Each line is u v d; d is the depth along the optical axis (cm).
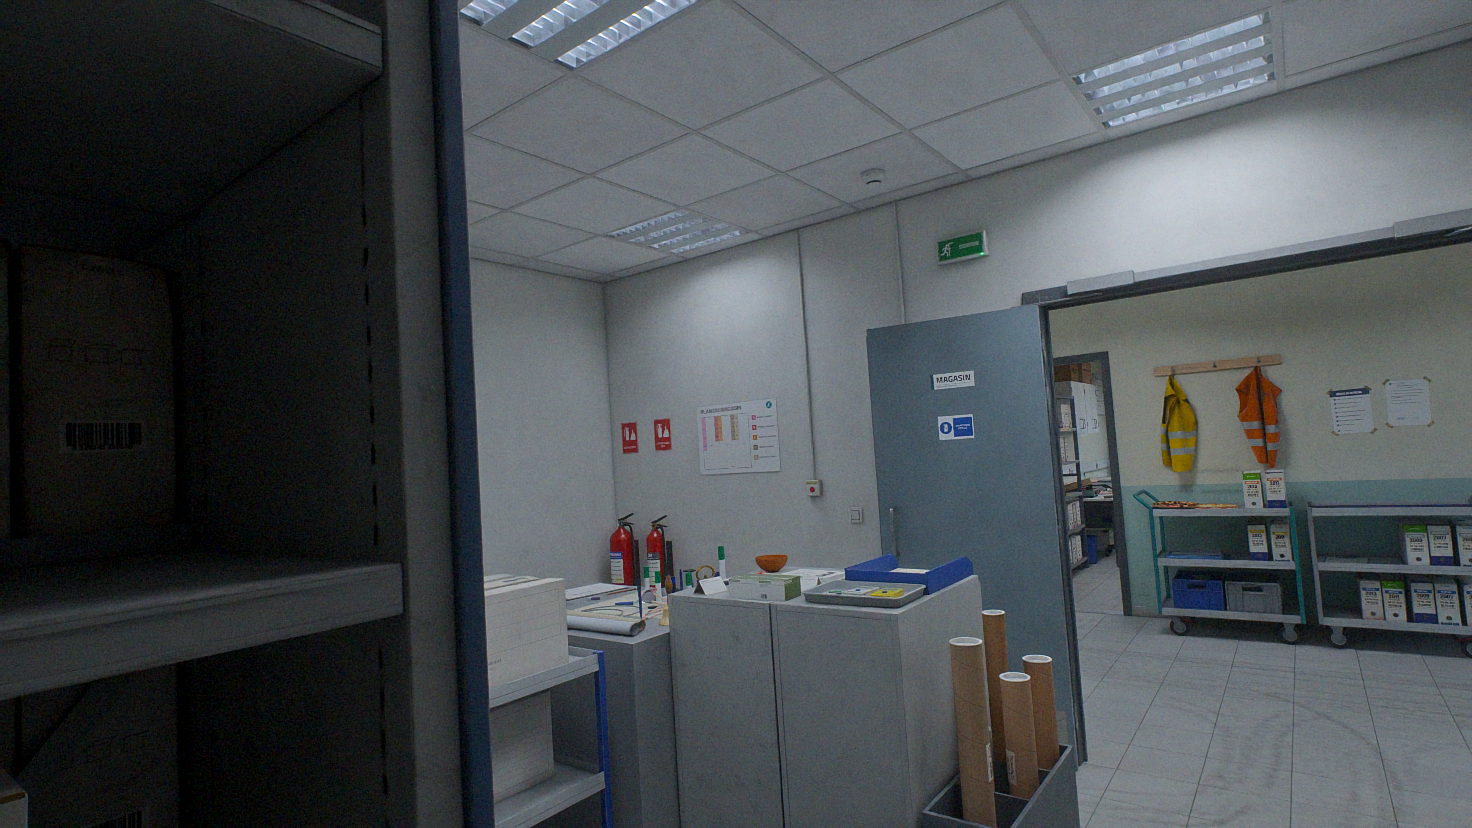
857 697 197.1
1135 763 323.5
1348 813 271.5
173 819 63.6
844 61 239.4
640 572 488.6
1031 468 328.5
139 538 62.0
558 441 469.9
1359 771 303.1
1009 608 332.0
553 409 468.9
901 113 279.2
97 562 56.3
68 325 60.7
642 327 488.7
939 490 348.2
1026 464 329.5
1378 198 265.6
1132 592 582.4
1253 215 287.9
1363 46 251.2
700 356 458.2
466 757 44.9
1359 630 498.6
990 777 186.6
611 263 462.0
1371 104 266.9
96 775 59.9
